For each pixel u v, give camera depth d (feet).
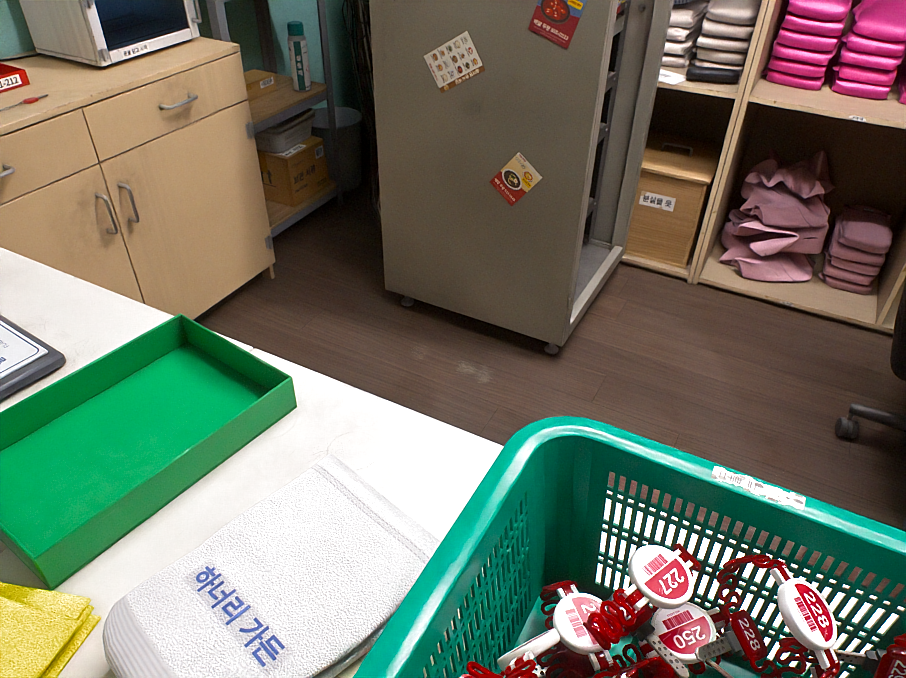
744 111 6.849
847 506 5.597
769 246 7.730
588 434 1.525
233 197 7.031
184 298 6.854
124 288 6.167
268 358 2.404
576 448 1.539
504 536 1.411
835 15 6.485
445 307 7.244
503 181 6.068
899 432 6.271
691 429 6.259
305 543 1.570
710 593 1.714
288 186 8.655
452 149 6.145
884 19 6.465
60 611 1.609
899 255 7.335
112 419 2.144
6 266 2.843
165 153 6.114
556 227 6.070
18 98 5.243
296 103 8.138
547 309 6.613
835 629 1.312
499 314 6.939
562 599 1.476
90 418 2.146
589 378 6.791
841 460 5.991
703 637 1.418
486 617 1.398
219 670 1.340
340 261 8.432
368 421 2.169
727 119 8.437
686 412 6.433
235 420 1.996
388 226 7.008
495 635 1.463
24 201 5.115
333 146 9.014
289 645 1.379
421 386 6.659
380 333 7.309
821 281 8.030
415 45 5.764
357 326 7.400
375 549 1.561
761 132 8.334
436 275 7.059
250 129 6.922
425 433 2.132
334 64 10.079
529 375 6.812
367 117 10.334
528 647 1.287
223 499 1.919
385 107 6.242
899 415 5.877
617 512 1.906
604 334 7.358
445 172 6.315
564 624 1.432
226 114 6.607
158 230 6.307
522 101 5.580
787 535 1.390
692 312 7.702
